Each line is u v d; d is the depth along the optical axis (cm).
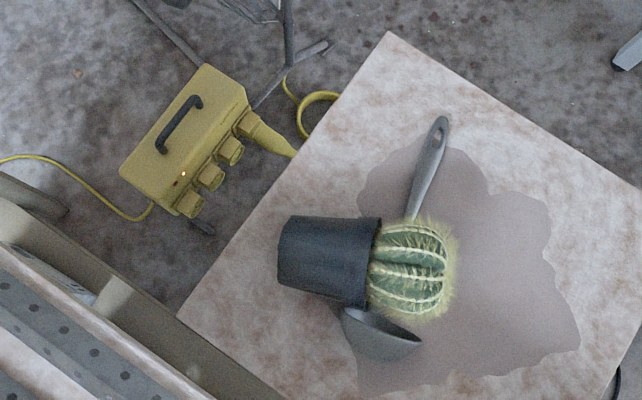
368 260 54.6
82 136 130.7
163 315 102.0
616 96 136.1
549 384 60.5
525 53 138.3
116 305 102.2
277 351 60.7
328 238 54.4
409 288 52.7
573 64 137.9
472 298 62.4
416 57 69.4
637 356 121.5
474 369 60.7
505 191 65.6
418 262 52.5
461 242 63.9
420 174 64.4
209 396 41.2
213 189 117.7
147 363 40.9
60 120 131.5
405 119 67.4
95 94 133.3
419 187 64.0
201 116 108.1
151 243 125.1
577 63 138.0
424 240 53.6
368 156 66.2
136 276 123.3
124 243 125.0
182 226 126.2
